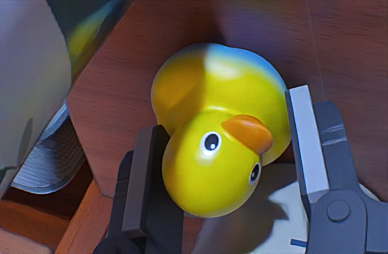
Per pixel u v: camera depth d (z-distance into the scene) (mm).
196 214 115
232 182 108
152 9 136
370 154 150
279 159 169
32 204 311
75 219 265
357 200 88
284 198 153
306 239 140
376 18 111
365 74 126
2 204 312
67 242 254
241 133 107
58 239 290
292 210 149
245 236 148
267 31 128
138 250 105
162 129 134
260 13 124
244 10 125
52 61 65
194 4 129
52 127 244
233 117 113
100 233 221
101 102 179
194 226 231
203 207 111
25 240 257
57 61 67
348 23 116
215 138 109
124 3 89
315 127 107
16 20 55
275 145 133
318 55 128
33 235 293
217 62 123
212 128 112
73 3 67
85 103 183
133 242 110
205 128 112
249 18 127
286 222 146
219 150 108
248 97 121
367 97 132
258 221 150
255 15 125
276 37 128
